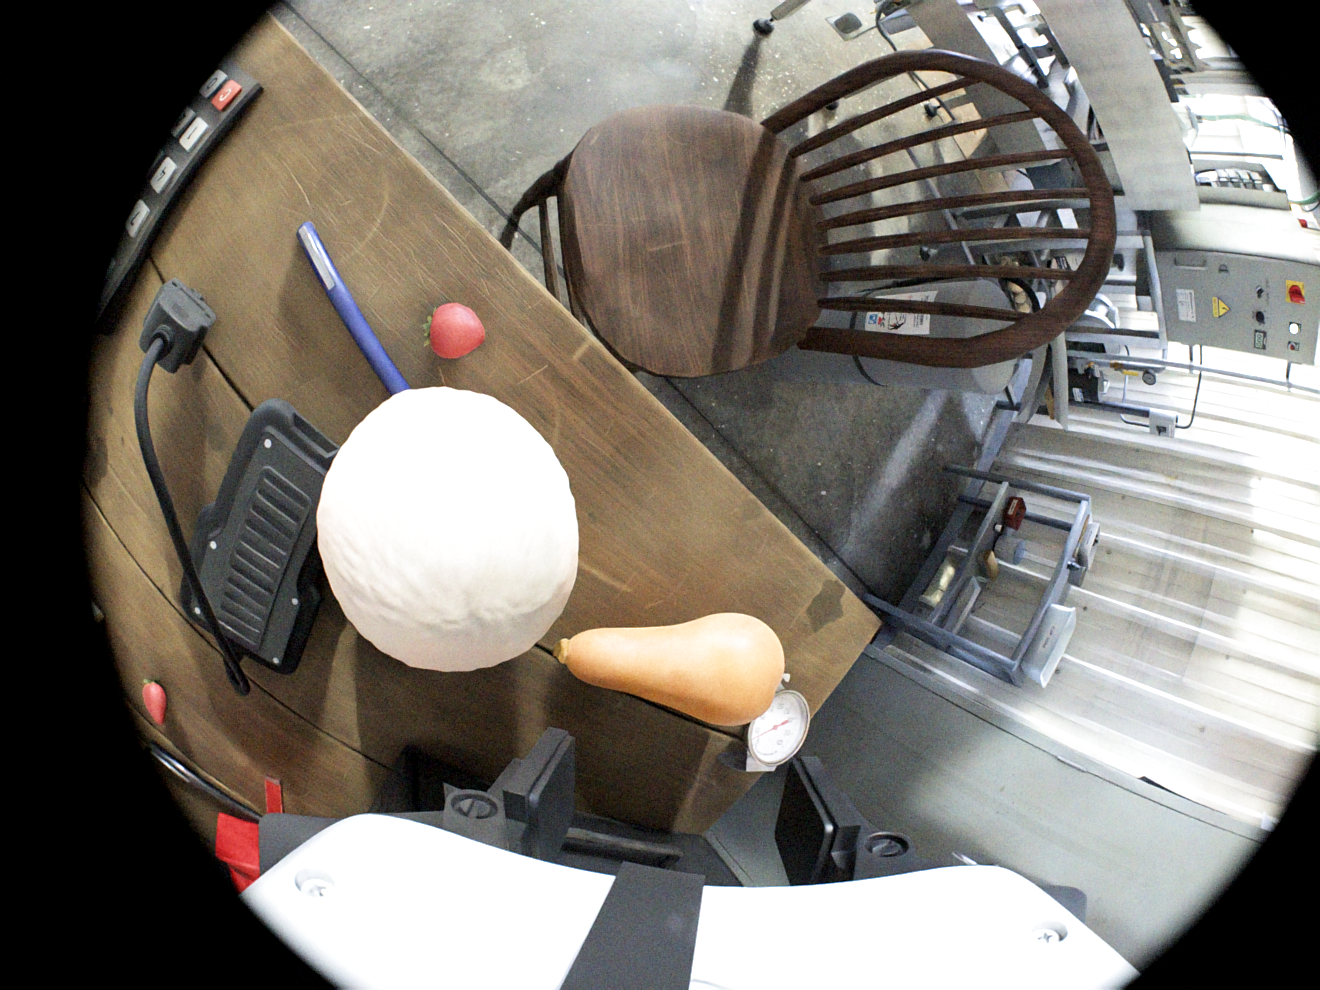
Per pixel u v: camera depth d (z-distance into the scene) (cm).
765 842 92.2
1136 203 56.6
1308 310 32.2
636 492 24.0
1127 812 43.0
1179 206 47.1
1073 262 108.0
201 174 6.3
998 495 139.8
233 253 9.7
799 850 8.1
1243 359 95.4
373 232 14.4
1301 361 41.6
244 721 11.7
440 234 16.3
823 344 65.1
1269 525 65.8
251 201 9.5
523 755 22.5
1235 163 46.4
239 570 10.6
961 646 116.5
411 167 14.5
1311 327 33.4
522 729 22.3
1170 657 79.8
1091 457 143.2
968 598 138.2
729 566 27.8
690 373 58.8
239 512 10.5
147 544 7.8
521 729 22.3
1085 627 109.9
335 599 16.0
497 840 5.1
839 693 114.1
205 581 9.1
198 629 10.3
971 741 81.4
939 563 165.9
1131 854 35.0
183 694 8.6
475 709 20.7
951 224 117.9
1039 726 99.6
